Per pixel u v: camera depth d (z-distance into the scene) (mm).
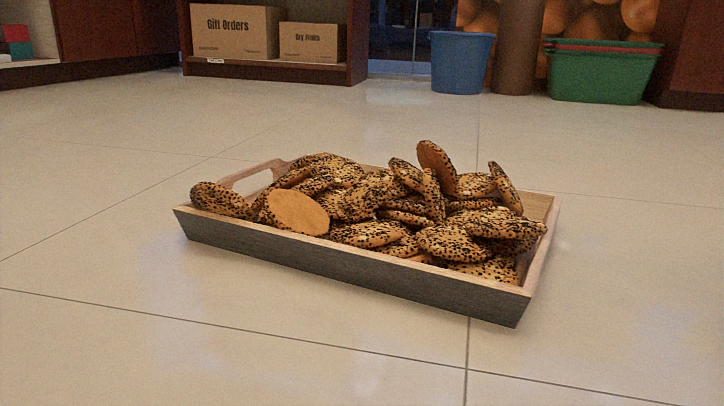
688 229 840
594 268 691
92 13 2225
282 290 606
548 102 2165
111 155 1134
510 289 524
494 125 1633
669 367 494
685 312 592
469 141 1400
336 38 2397
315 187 732
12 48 1955
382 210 696
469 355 501
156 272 636
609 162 1238
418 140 1389
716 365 500
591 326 557
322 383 455
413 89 2407
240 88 2223
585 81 2157
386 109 1846
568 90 2190
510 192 750
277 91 2178
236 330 526
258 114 1662
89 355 479
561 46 2118
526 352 509
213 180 992
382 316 561
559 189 1019
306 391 444
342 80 2420
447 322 554
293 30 2438
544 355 505
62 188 916
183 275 631
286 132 1422
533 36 2245
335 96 2102
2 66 1854
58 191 901
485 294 537
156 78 2442
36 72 2057
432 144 754
